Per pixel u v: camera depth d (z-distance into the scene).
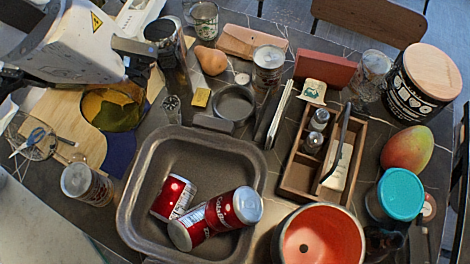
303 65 0.611
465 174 0.581
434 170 0.579
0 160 0.623
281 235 0.394
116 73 0.230
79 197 0.479
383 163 0.549
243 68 0.724
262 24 0.797
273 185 0.584
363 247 0.378
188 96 0.690
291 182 0.577
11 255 0.602
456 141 0.913
